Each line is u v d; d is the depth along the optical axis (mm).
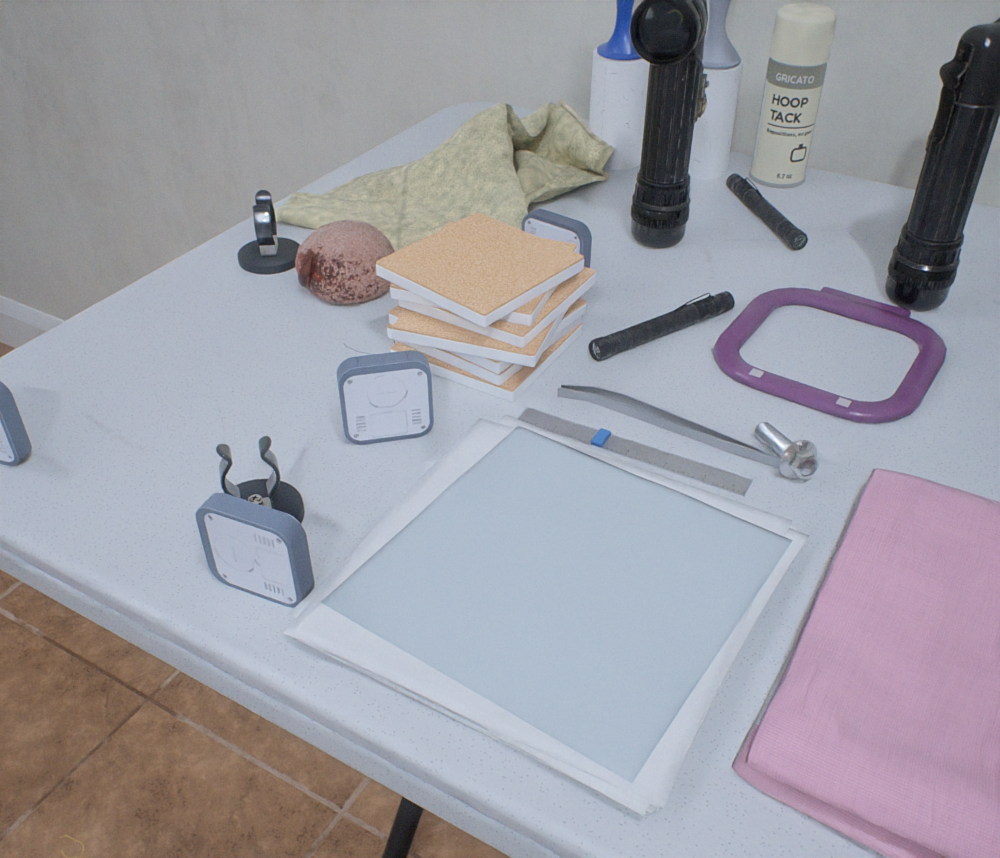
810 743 417
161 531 561
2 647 1437
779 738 422
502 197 798
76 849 1195
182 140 1469
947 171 683
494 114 852
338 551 548
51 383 674
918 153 944
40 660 1419
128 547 551
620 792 423
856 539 528
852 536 530
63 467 604
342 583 515
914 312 747
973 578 505
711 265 804
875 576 506
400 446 621
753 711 466
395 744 454
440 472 585
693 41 683
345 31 1211
